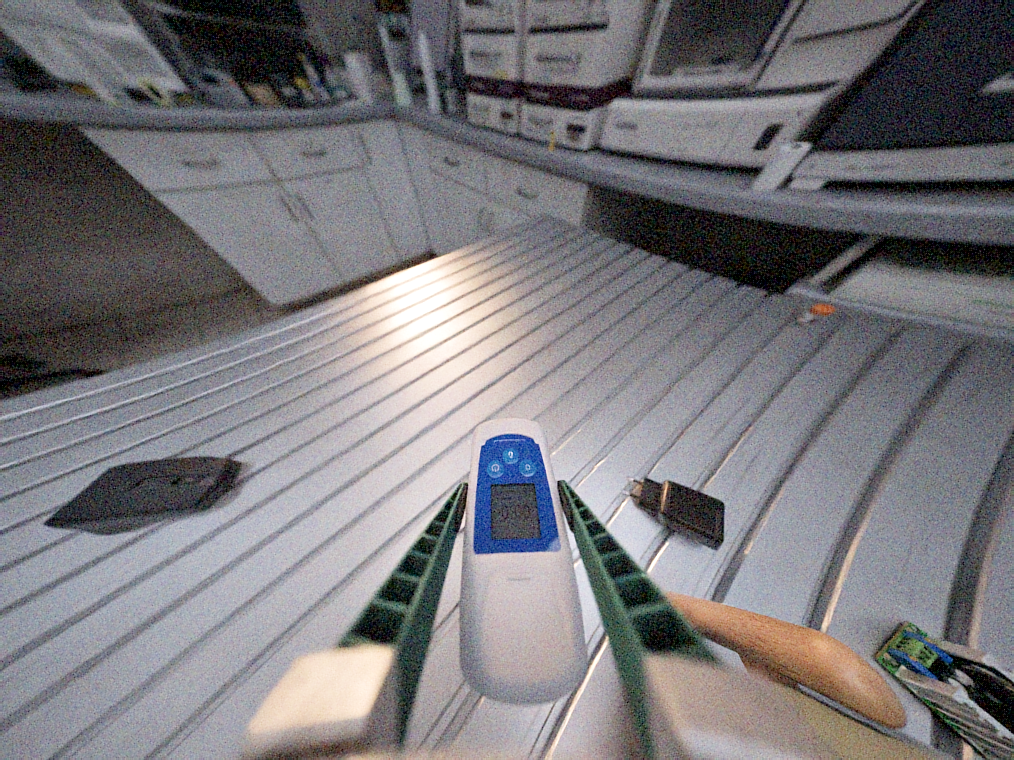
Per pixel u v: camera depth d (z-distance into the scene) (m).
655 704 0.062
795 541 0.296
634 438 0.366
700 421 0.379
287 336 0.527
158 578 0.303
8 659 0.289
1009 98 0.452
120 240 1.685
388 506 0.325
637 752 0.223
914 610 0.273
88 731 0.259
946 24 0.454
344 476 0.350
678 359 0.451
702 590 0.271
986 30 0.444
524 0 0.849
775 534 0.299
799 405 0.391
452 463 0.354
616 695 0.236
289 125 1.338
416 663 0.082
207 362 0.489
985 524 0.318
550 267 0.652
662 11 0.700
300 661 0.068
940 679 0.244
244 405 0.429
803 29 0.598
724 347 0.463
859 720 0.146
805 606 0.268
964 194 0.498
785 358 0.443
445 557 0.114
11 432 0.420
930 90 0.472
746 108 0.611
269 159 1.373
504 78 0.965
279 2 1.343
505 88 0.978
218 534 0.332
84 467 0.388
